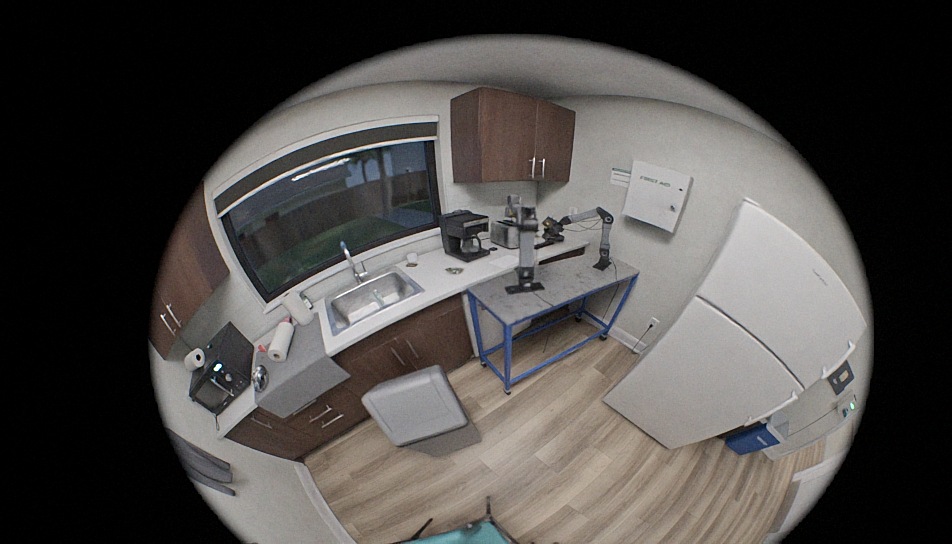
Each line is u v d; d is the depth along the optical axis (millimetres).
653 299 1500
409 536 769
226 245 335
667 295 1382
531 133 791
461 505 1005
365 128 447
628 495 1013
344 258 1075
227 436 362
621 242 1406
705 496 841
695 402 862
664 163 723
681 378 879
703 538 506
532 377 1724
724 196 599
